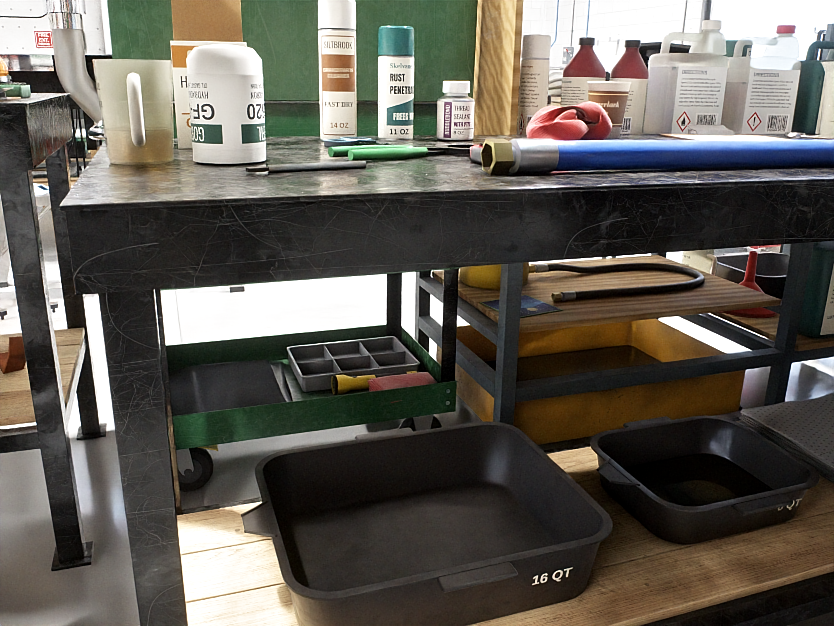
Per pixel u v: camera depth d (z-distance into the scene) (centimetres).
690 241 86.4
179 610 82.1
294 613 116.2
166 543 79.2
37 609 143.7
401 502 146.8
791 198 89.7
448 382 195.1
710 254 255.1
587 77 163.8
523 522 140.8
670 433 162.6
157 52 145.1
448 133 133.3
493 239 77.6
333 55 123.1
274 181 78.1
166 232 66.2
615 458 158.6
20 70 381.0
